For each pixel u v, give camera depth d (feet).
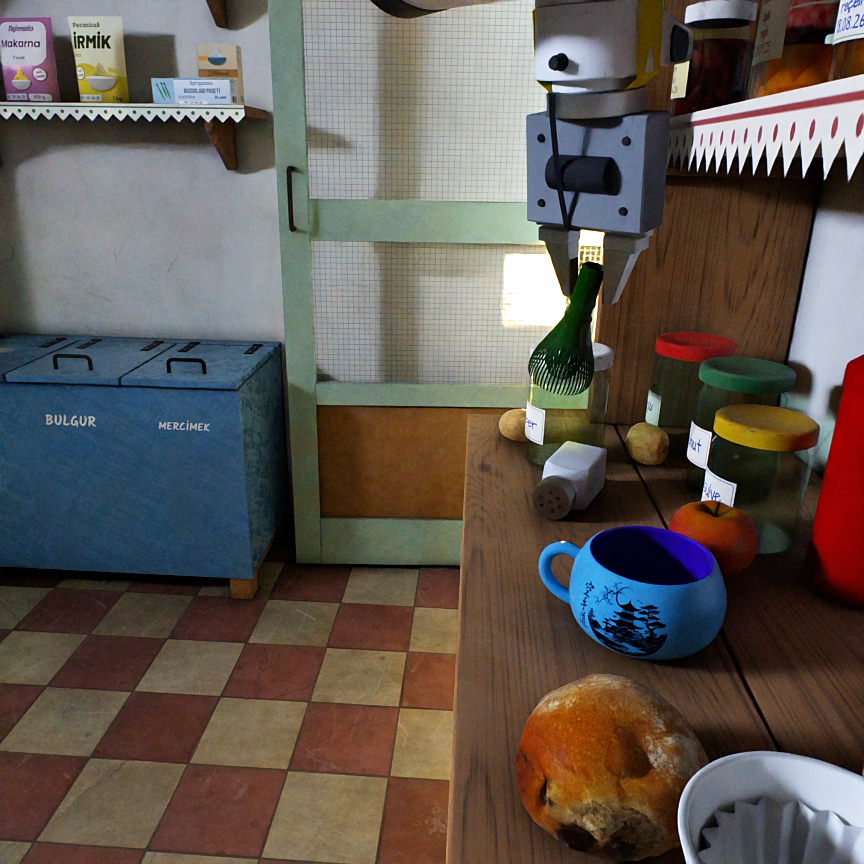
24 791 4.660
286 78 5.744
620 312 3.104
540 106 5.863
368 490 7.002
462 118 6.432
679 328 3.110
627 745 1.232
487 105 5.860
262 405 6.669
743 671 1.702
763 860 1.113
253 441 6.435
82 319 7.297
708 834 1.057
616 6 1.606
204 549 6.518
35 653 5.945
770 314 3.065
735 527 1.935
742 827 1.105
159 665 5.829
